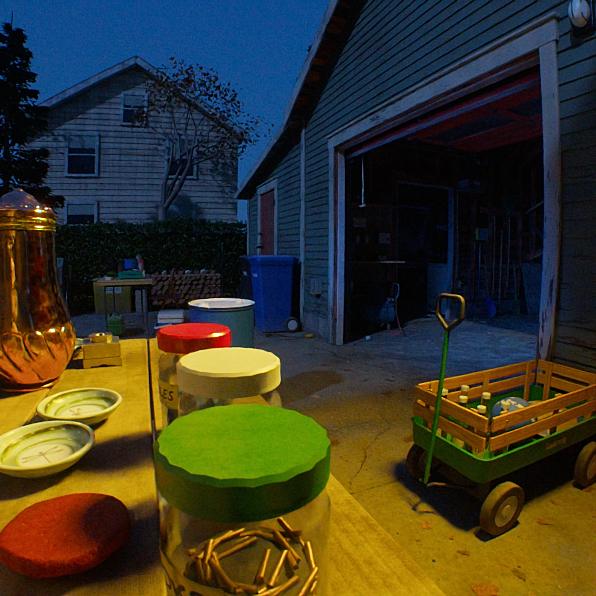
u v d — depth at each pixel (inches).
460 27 89.77
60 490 10.79
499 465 47.81
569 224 68.77
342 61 149.30
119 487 11.32
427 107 107.73
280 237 227.95
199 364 10.16
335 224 164.37
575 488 57.06
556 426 53.28
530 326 206.31
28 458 11.87
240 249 302.11
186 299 271.67
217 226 298.61
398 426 86.92
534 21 68.33
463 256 237.24
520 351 151.74
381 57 124.37
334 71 156.89
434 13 97.80
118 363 24.73
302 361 143.41
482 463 46.95
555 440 52.76
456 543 47.43
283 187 220.98
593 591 36.56
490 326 210.26
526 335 183.37
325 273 173.68
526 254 262.06
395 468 68.53
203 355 11.08
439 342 172.08
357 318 197.54
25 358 17.85
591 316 65.24
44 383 19.69
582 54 61.85
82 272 257.54
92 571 7.77
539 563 42.03
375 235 204.33
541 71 69.60
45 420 15.71
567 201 68.50
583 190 65.33
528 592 37.71
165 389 13.99
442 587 40.01
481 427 46.99
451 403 52.37
